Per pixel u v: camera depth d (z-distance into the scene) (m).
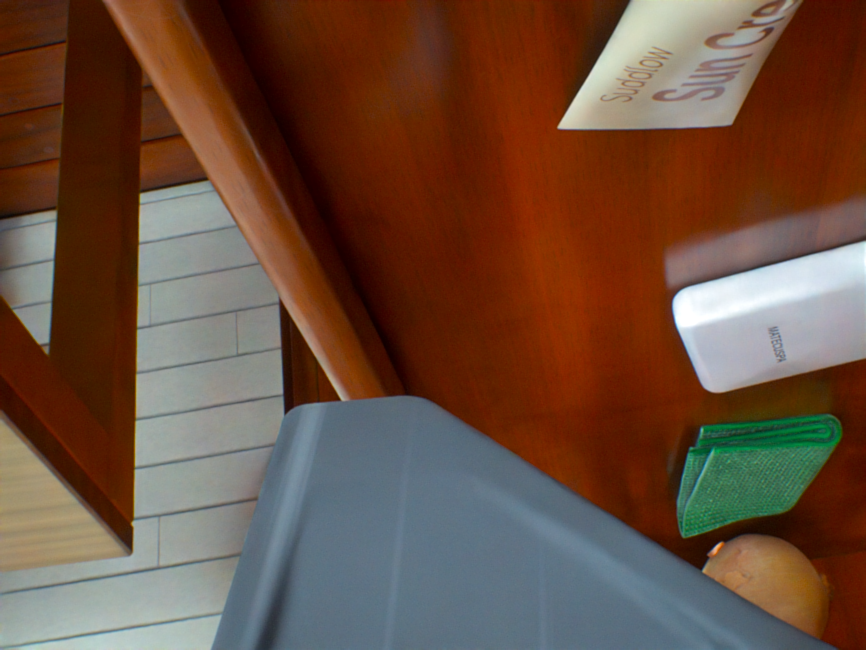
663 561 0.080
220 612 1.491
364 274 0.412
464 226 0.393
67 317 0.610
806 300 0.428
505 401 0.513
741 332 0.444
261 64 0.317
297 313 0.370
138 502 1.576
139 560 1.538
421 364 0.475
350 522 0.089
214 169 0.303
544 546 0.085
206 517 1.550
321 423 0.100
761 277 0.432
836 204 0.406
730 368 0.470
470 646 0.079
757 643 0.072
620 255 0.420
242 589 0.084
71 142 0.663
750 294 0.430
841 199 0.404
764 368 0.473
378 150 0.354
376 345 0.429
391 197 0.375
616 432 0.555
